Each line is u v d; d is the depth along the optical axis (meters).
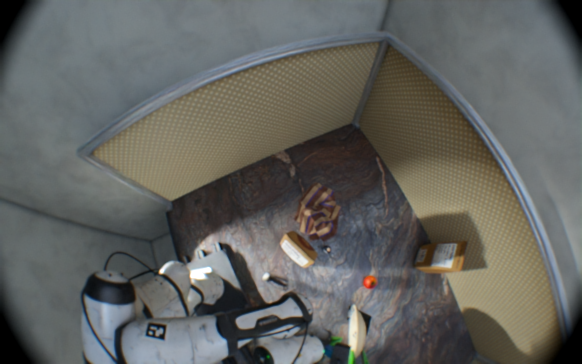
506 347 0.362
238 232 0.946
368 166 1.080
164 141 0.634
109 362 0.135
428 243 0.890
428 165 0.752
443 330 0.673
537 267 0.285
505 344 0.372
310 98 0.827
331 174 1.064
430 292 0.779
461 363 0.553
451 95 0.481
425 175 0.793
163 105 0.507
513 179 0.349
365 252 0.894
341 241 0.922
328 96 0.866
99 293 0.178
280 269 0.874
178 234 0.935
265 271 0.870
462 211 0.624
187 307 0.491
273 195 1.021
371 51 0.687
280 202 1.006
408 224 0.940
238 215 0.981
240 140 0.869
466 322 0.658
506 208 0.408
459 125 0.518
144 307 0.314
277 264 0.883
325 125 1.093
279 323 0.322
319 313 0.782
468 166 0.538
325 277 0.854
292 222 0.965
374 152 1.117
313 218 0.926
